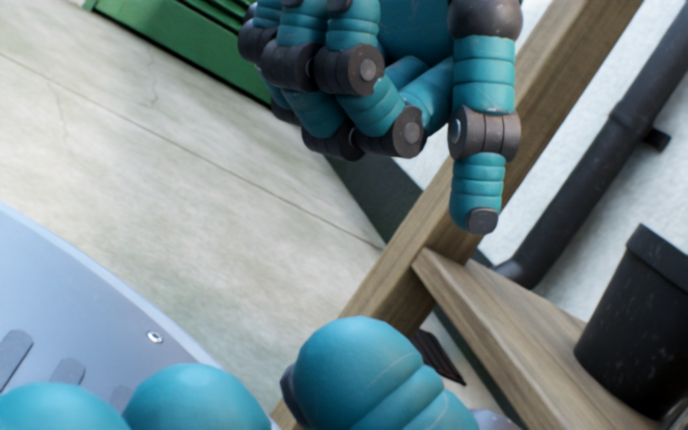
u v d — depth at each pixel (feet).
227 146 5.661
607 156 3.757
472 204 0.689
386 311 2.072
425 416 0.229
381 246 5.675
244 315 3.115
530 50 1.964
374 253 5.356
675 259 1.650
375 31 0.641
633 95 3.716
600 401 1.608
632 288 1.738
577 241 4.011
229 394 0.210
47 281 0.995
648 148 3.833
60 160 3.417
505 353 1.544
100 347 0.933
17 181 2.933
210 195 4.318
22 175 3.013
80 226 2.928
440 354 4.110
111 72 5.611
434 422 0.228
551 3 1.974
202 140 5.373
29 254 1.028
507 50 0.675
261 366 2.790
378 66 0.649
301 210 5.238
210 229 3.808
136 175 3.869
